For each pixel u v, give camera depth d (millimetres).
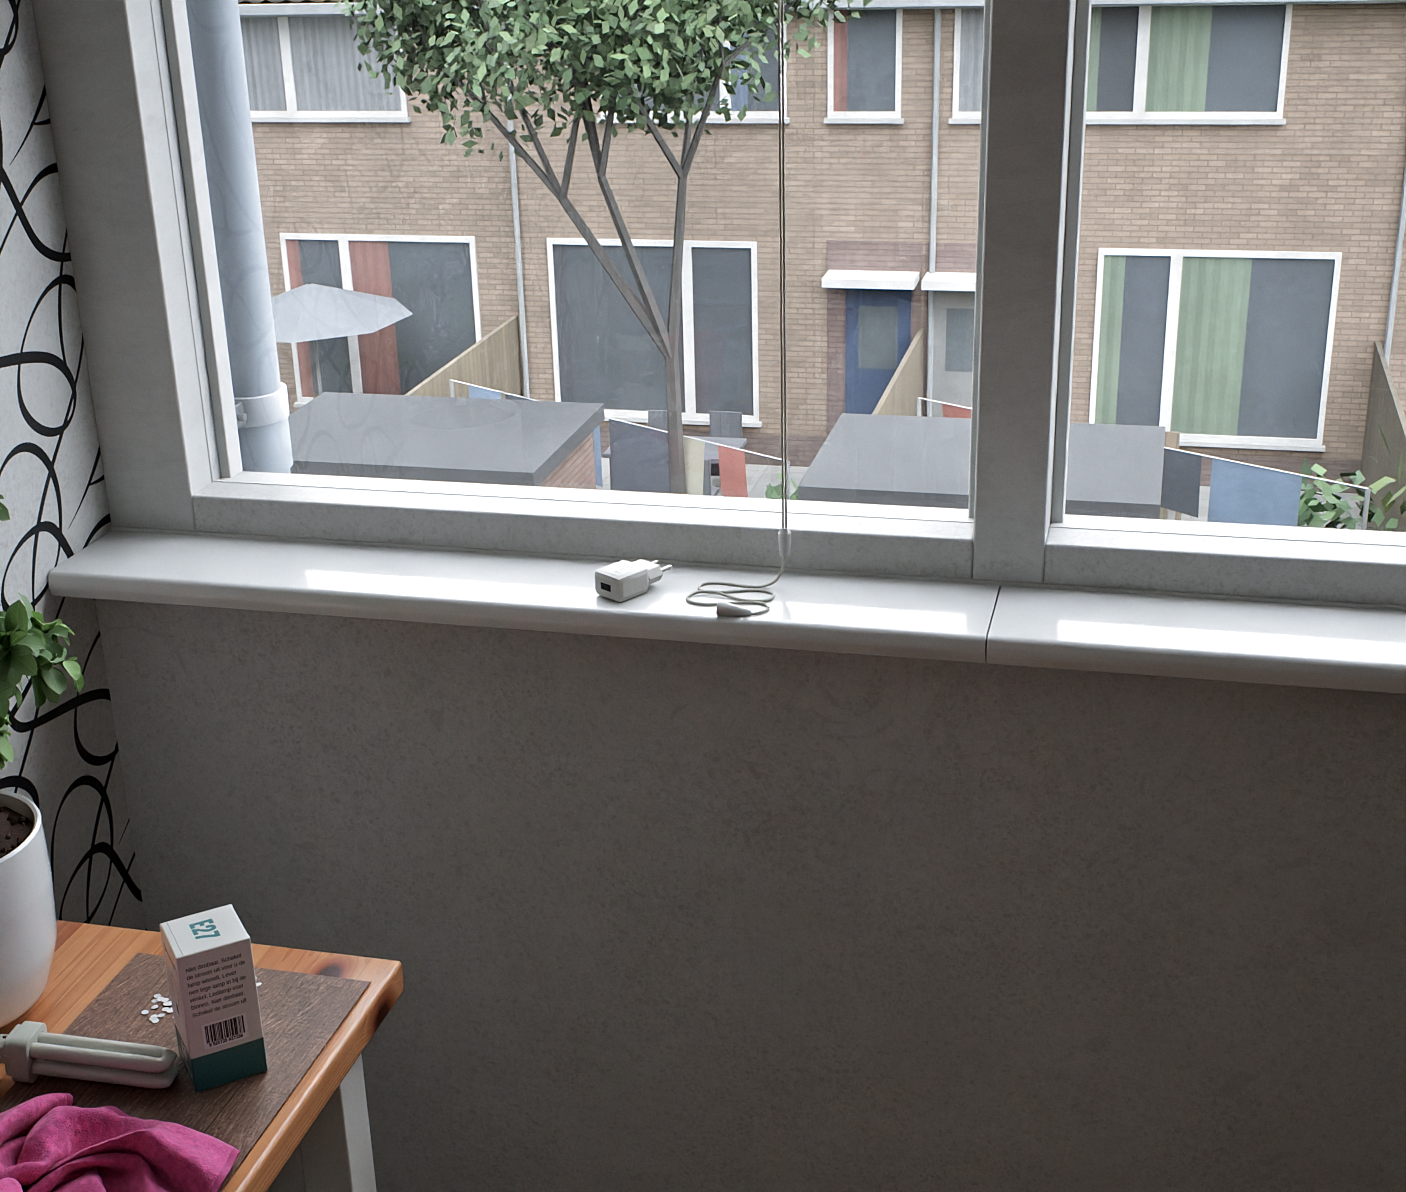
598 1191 2026
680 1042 1924
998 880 1761
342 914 1973
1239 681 1552
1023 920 1770
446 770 1872
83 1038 1404
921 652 1612
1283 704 1626
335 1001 1491
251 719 1909
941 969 1813
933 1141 1890
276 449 1995
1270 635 1575
